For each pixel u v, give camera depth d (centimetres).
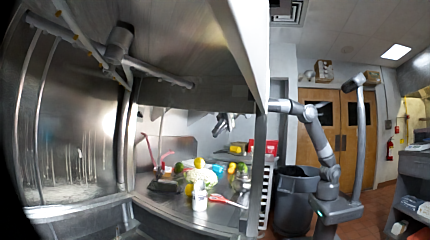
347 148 228.4
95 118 35.6
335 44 218.3
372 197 162.1
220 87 50.4
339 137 236.5
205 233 34.3
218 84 50.8
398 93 227.2
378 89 240.1
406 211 49.9
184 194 59.2
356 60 253.6
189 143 135.3
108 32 23.2
